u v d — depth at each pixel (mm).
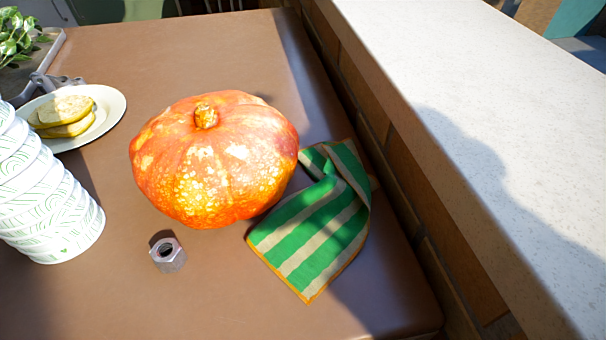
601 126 259
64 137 446
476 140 251
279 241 326
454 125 264
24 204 261
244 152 287
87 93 500
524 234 192
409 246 321
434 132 259
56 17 1750
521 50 350
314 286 293
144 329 273
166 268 299
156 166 291
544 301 170
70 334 272
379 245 322
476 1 452
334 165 373
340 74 549
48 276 309
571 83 303
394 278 298
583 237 190
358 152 416
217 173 277
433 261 318
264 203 304
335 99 500
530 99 287
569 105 279
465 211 227
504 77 313
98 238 337
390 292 289
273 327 271
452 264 285
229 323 274
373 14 429
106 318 280
